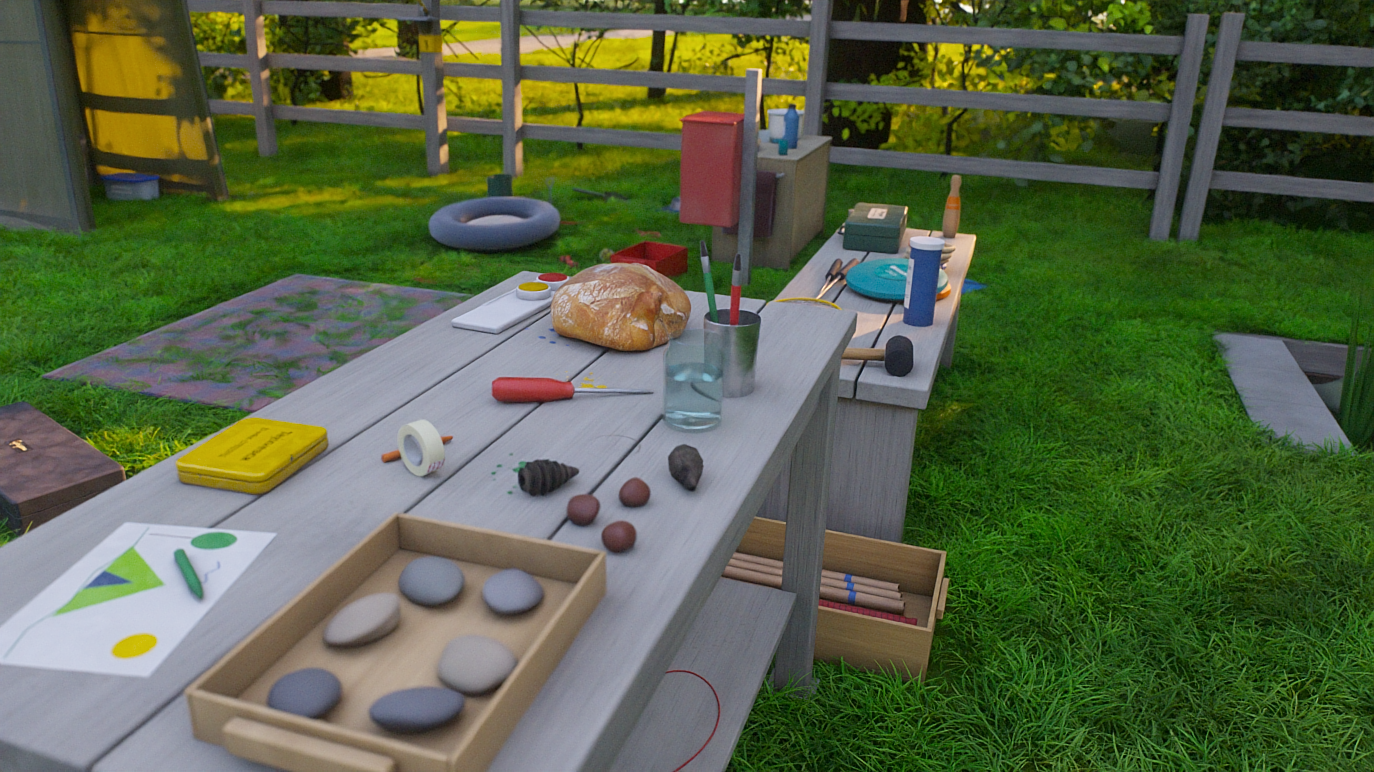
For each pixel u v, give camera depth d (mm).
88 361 3292
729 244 4656
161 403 2912
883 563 2139
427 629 787
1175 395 3186
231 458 1013
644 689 777
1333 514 2507
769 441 1142
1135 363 3498
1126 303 4131
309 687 683
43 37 4541
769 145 4788
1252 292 4364
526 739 683
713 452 1111
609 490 1022
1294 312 4063
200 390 3088
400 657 754
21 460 2418
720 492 1024
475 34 23161
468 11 6211
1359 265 4897
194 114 5521
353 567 828
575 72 6123
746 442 1138
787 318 1568
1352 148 9036
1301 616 2086
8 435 2545
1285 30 5268
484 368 1333
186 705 704
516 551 859
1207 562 2252
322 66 6681
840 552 2164
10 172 4896
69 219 4814
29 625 783
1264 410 3178
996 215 5723
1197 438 2819
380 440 1118
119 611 804
